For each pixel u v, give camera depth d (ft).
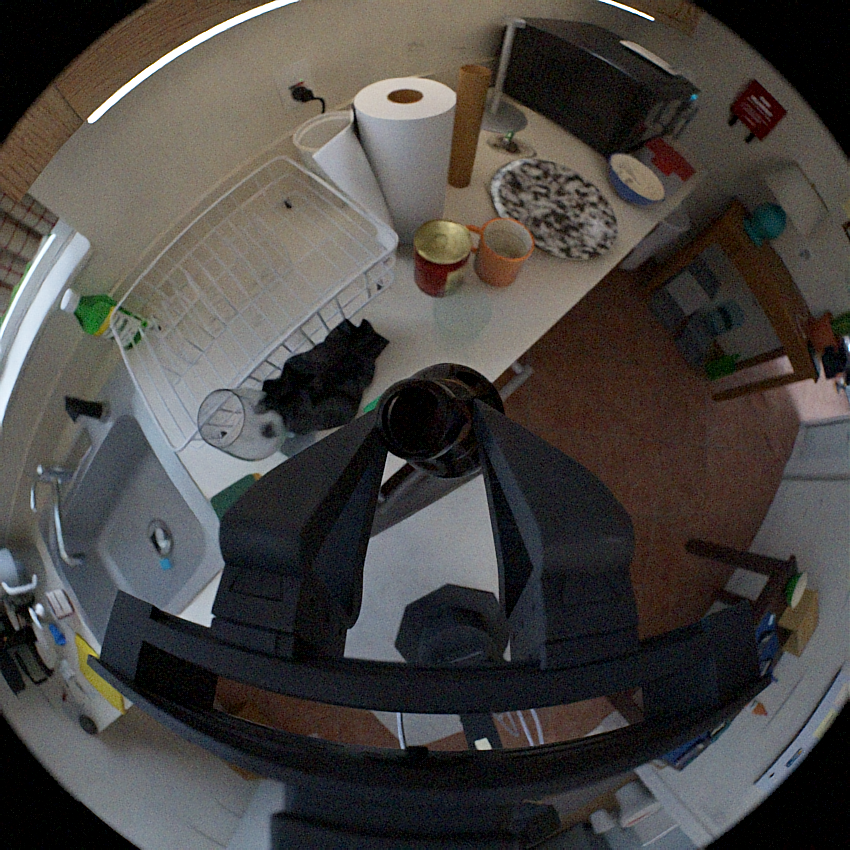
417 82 0.969
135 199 1.164
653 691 0.190
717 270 3.912
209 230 1.806
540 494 0.230
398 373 1.787
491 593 1.895
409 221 1.638
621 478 4.729
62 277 1.060
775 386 3.237
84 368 1.638
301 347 1.794
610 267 1.860
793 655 1.811
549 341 4.884
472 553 1.942
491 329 1.812
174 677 0.183
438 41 1.368
